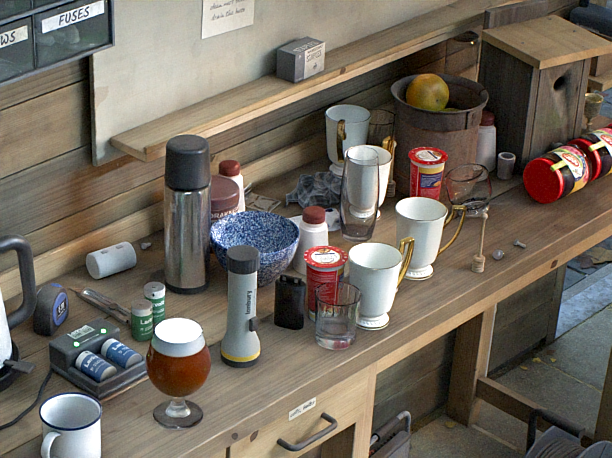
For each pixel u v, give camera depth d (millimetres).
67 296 2417
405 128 2676
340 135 2711
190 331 2117
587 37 2698
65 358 2268
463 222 2435
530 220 2648
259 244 2537
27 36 2100
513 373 3782
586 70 2725
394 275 2314
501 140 2807
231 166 2621
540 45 2670
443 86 2687
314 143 2846
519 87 2713
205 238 2428
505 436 3569
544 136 2764
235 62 2591
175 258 2444
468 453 3521
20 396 2263
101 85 2408
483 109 2829
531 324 3777
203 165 2352
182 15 2458
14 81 2119
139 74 2453
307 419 2329
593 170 2718
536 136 2755
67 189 2496
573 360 3819
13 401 2253
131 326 2377
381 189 2620
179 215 2394
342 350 2329
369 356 2342
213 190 2560
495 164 2832
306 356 2320
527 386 3733
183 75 2521
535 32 2722
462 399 3577
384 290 2323
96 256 2509
